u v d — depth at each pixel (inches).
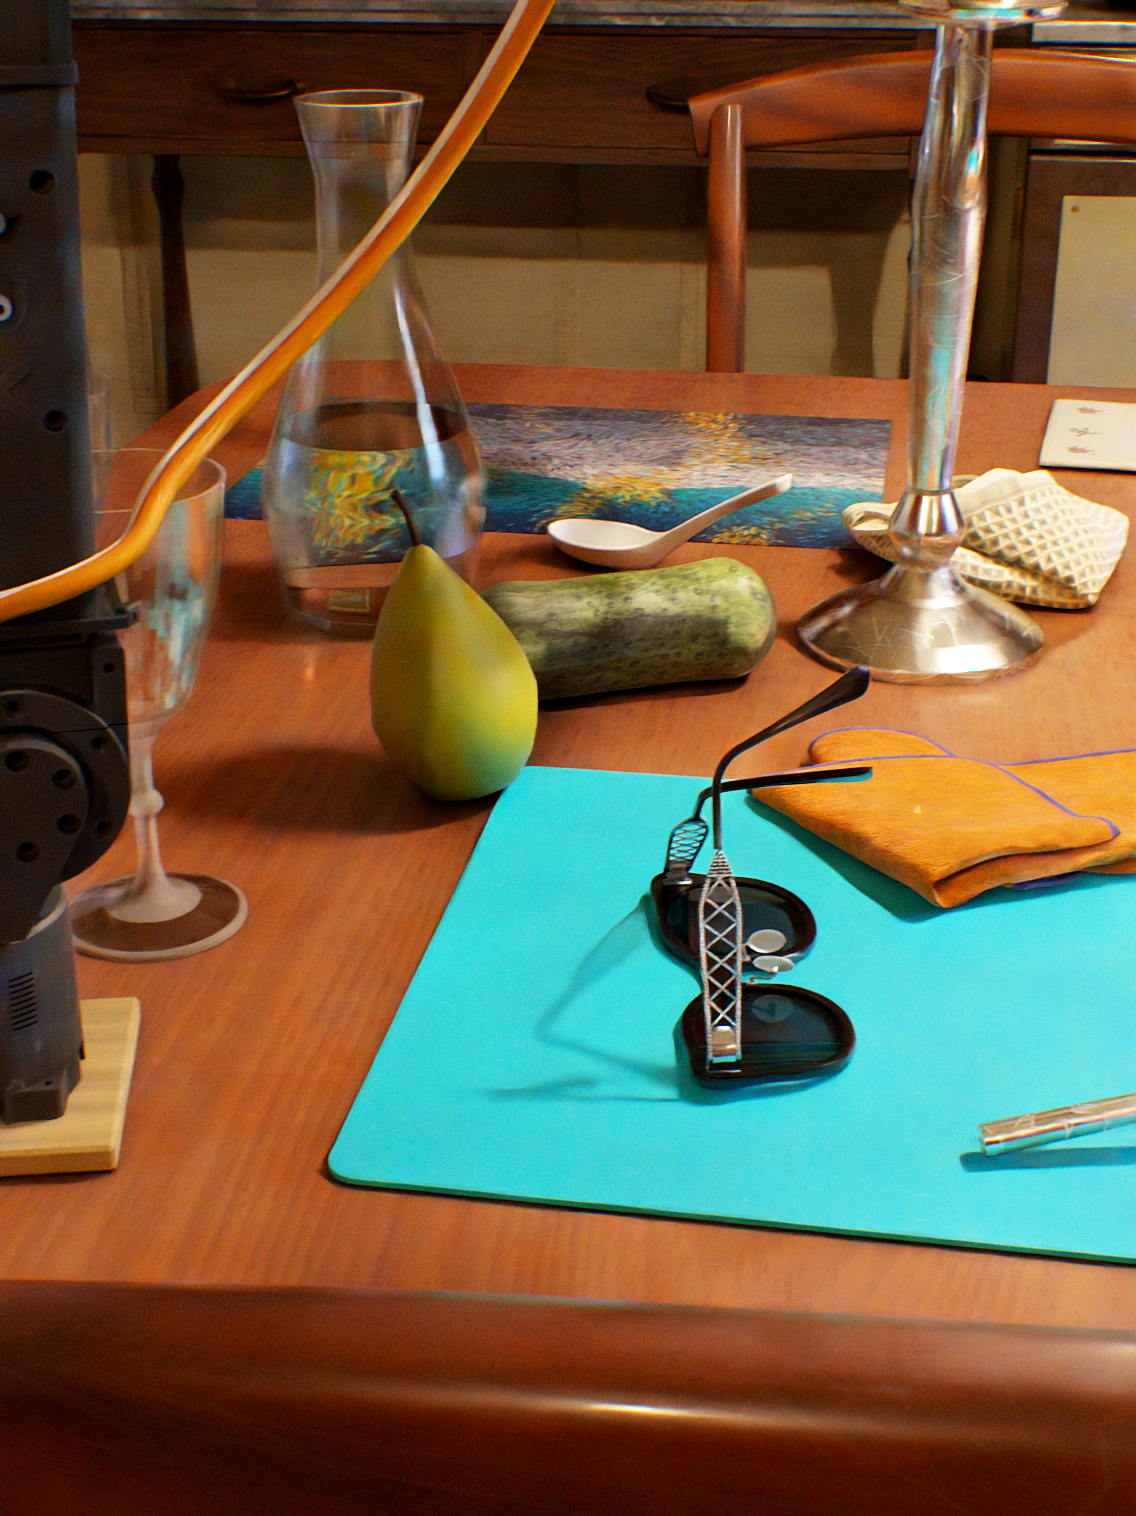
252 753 34.87
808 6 96.52
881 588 38.81
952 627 37.89
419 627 31.65
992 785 32.40
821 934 28.99
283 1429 10.33
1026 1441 9.54
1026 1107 25.13
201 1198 23.73
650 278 122.53
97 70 104.32
